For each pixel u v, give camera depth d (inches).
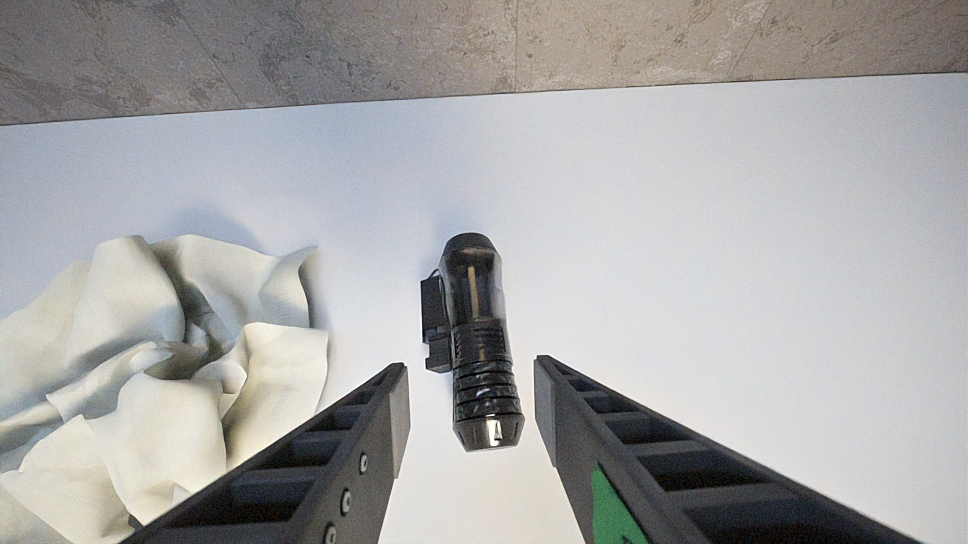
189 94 10.93
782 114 10.15
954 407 6.23
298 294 7.30
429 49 9.97
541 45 9.95
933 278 7.46
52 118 11.49
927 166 8.98
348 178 9.66
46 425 6.27
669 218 8.53
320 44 9.78
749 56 10.31
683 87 10.93
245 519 2.01
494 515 5.78
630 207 8.74
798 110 10.21
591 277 7.84
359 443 2.45
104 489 4.96
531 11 9.21
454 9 9.13
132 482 4.46
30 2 8.68
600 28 9.59
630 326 7.25
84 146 10.87
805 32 9.75
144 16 9.05
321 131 10.67
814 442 6.08
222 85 10.72
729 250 8.02
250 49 9.84
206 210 9.33
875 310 7.18
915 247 7.85
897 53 10.28
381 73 10.54
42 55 9.78
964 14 9.38
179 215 9.29
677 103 10.58
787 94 10.57
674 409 6.44
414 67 10.41
